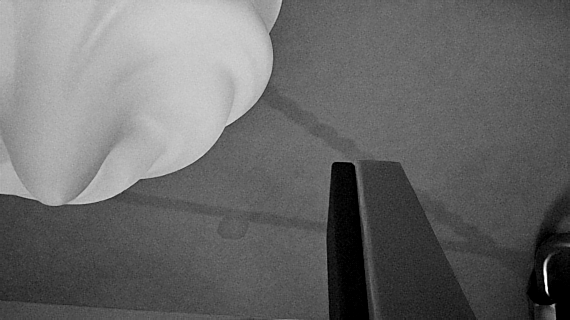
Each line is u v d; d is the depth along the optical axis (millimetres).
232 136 213
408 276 104
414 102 213
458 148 218
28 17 166
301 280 228
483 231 227
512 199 225
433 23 206
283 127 213
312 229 223
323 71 208
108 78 163
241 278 227
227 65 180
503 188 223
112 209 217
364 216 117
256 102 210
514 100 215
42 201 154
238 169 216
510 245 229
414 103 213
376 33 206
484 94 214
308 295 230
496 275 232
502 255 230
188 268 224
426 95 213
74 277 223
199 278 226
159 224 219
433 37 208
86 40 165
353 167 131
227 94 182
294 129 213
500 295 235
